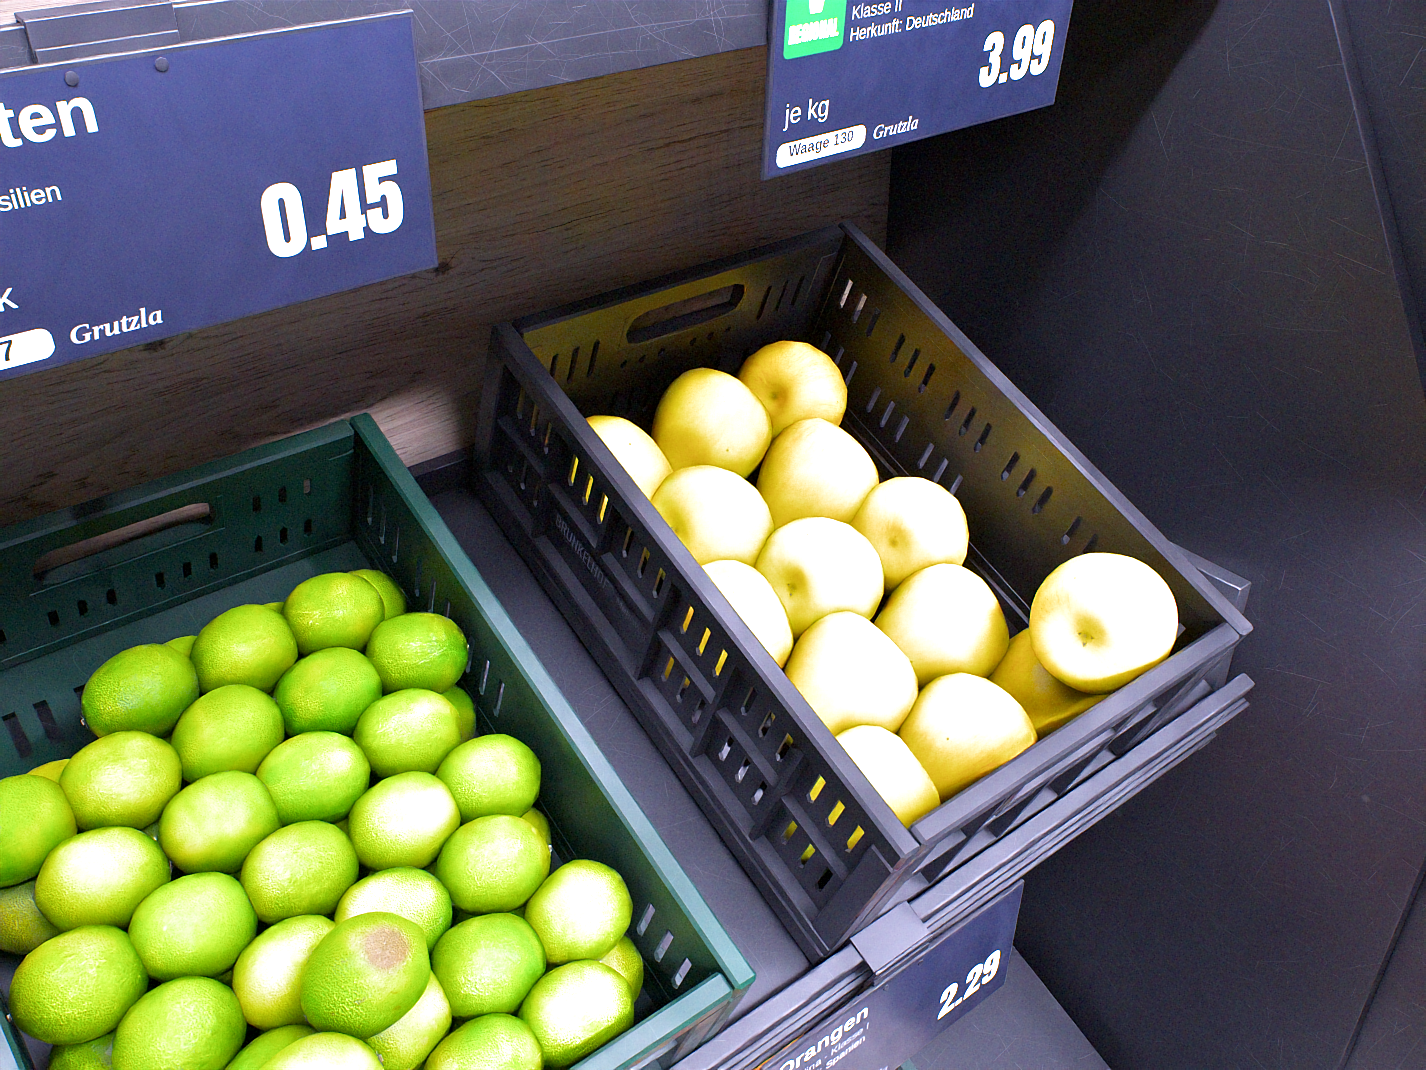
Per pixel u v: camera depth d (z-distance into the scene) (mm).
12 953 630
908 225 1075
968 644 827
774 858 753
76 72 405
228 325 774
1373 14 745
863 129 634
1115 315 942
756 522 845
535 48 506
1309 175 792
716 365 967
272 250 474
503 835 649
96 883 594
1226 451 907
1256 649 946
